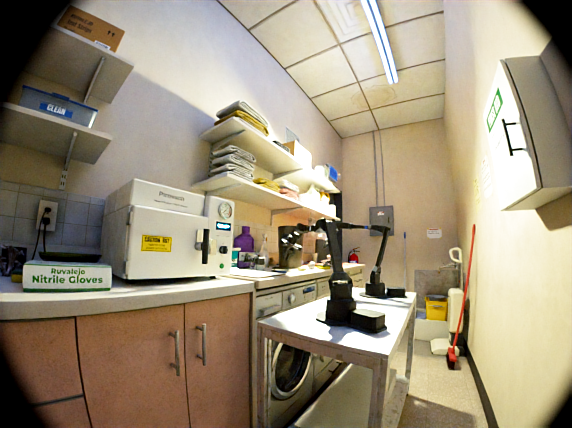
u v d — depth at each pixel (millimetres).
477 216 1571
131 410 422
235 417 720
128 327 460
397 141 3169
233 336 757
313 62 2073
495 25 603
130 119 934
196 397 596
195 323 629
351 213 3482
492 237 1209
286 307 1082
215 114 1416
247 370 802
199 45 1262
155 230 619
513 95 465
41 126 448
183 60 1170
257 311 897
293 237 1304
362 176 3440
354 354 559
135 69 921
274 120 2019
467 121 1525
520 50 499
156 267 616
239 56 1604
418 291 2802
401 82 2229
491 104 654
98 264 491
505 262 982
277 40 1797
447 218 2695
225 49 1469
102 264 503
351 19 1526
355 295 1316
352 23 1558
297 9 1464
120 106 883
